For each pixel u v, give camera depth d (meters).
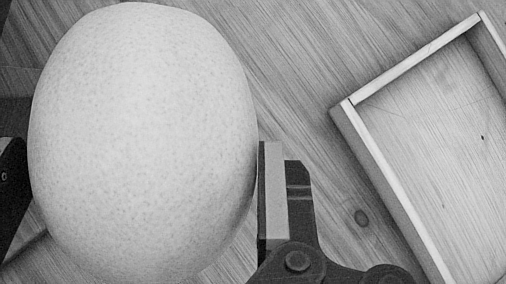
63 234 0.102
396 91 0.292
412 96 0.293
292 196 0.103
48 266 0.270
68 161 0.096
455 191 0.290
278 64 0.292
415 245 0.274
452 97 0.295
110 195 0.095
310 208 0.100
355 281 0.083
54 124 0.098
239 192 0.113
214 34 0.120
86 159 0.095
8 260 0.253
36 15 0.262
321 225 0.286
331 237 0.286
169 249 0.103
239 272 0.280
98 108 0.096
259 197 0.097
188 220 0.103
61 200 0.098
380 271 0.079
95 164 0.095
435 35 0.303
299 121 0.290
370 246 0.288
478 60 0.299
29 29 0.261
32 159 0.106
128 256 0.101
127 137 0.095
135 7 0.112
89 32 0.105
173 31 0.109
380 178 0.266
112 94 0.096
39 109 0.102
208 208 0.106
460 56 0.298
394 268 0.080
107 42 0.102
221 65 0.113
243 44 0.291
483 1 0.310
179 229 0.102
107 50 0.100
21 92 0.157
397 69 0.262
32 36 0.261
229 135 0.109
